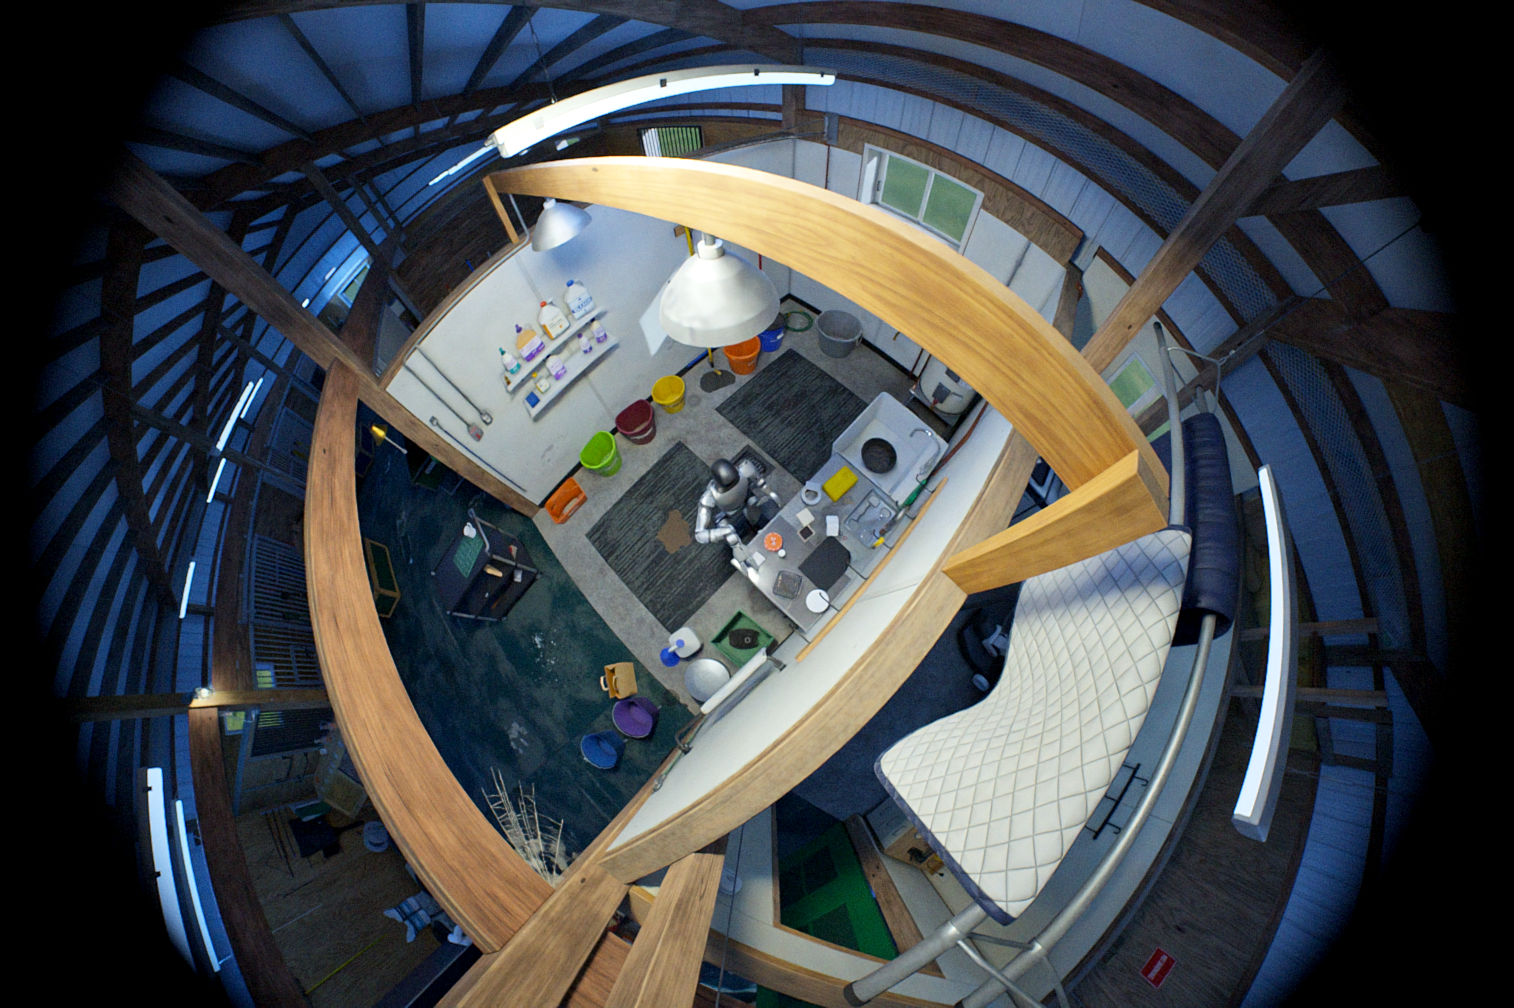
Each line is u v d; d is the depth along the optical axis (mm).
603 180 502
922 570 807
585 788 2259
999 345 300
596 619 2842
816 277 435
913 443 2600
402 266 2015
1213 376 625
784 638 2775
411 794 237
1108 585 355
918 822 323
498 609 2705
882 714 2514
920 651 649
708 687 2352
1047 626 492
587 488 3233
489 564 2498
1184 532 222
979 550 558
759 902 597
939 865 1257
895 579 1021
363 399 977
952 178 1410
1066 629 423
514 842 1822
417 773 296
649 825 580
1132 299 427
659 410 3472
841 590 2031
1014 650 592
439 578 2102
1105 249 950
